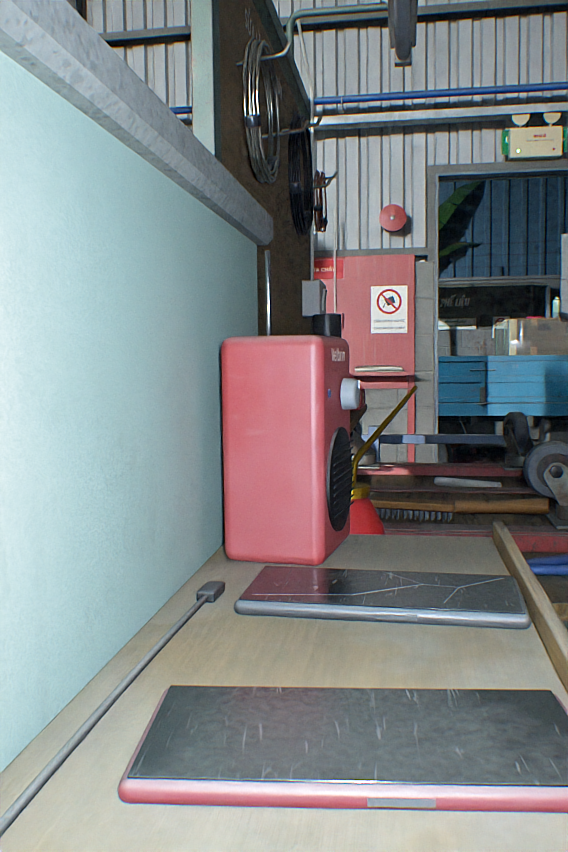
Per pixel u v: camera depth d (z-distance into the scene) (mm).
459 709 273
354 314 4271
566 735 253
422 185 4273
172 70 4466
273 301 1146
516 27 4123
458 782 226
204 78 771
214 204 517
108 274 350
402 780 227
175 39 4417
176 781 230
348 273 4257
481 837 213
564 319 4100
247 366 492
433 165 4156
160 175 425
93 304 334
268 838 214
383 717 268
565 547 946
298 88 1397
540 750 243
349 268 4254
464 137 4213
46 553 290
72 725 283
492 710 272
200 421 509
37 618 283
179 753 245
